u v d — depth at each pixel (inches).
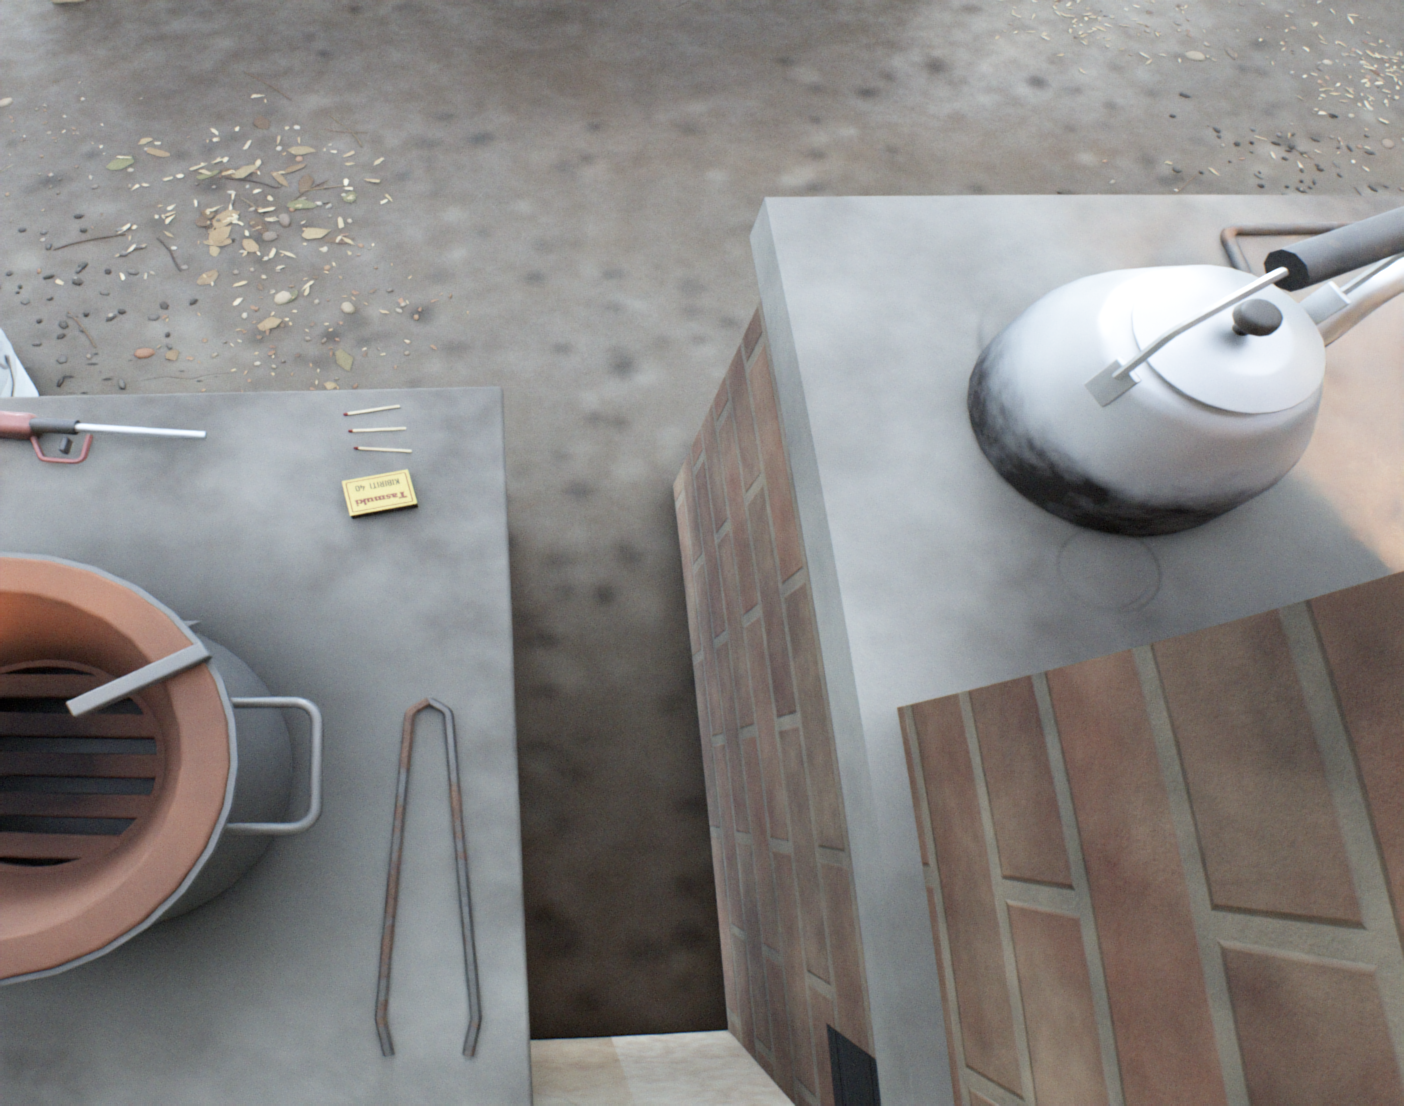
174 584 34.03
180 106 68.08
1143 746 13.21
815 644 29.09
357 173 65.20
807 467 26.62
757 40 71.66
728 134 67.14
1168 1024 11.96
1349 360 27.35
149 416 37.19
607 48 71.05
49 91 68.83
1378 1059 8.51
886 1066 20.00
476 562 34.58
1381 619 9.22
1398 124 69.12
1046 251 29.11
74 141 66.52
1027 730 16.55
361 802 30.57
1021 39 72.31
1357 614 9.54
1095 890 14.12
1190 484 21.99
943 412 26.47
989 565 24.37
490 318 59.86
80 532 34.90
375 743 31.50
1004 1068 16.40
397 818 30.08
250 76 69.49
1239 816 11.12
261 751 29.60
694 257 62.15
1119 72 70.86
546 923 43.73
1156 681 13.00
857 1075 24.30
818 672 28.81
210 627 33.31
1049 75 70.50
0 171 65.17
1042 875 15.74
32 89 68.94
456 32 71.74
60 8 73.12
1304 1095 9.39
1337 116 69.19
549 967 42.74
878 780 21.82
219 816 22.62
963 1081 18.01
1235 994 10.76
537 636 50.57
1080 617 23.69
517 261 61.88
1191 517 23.21
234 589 33.98
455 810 30.23
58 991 27.41
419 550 34.77
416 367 58.19
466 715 31.99
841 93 69.17
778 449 32.85
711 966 42.76
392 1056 26.78
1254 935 10.59
